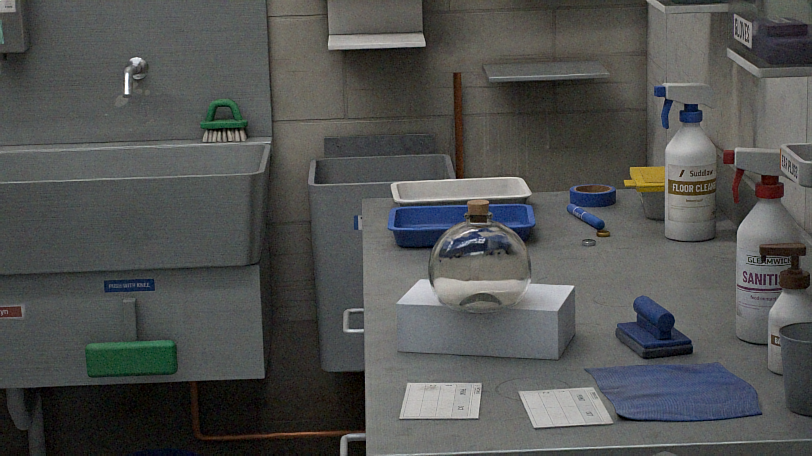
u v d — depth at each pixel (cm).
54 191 350.3
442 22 384.6
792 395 203.5
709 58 317.3
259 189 352.9
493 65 384.1
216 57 383.8
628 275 264.4
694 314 243.7
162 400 402.5
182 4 381.1
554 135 390.9
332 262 366.7
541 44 386.2
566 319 230.2
